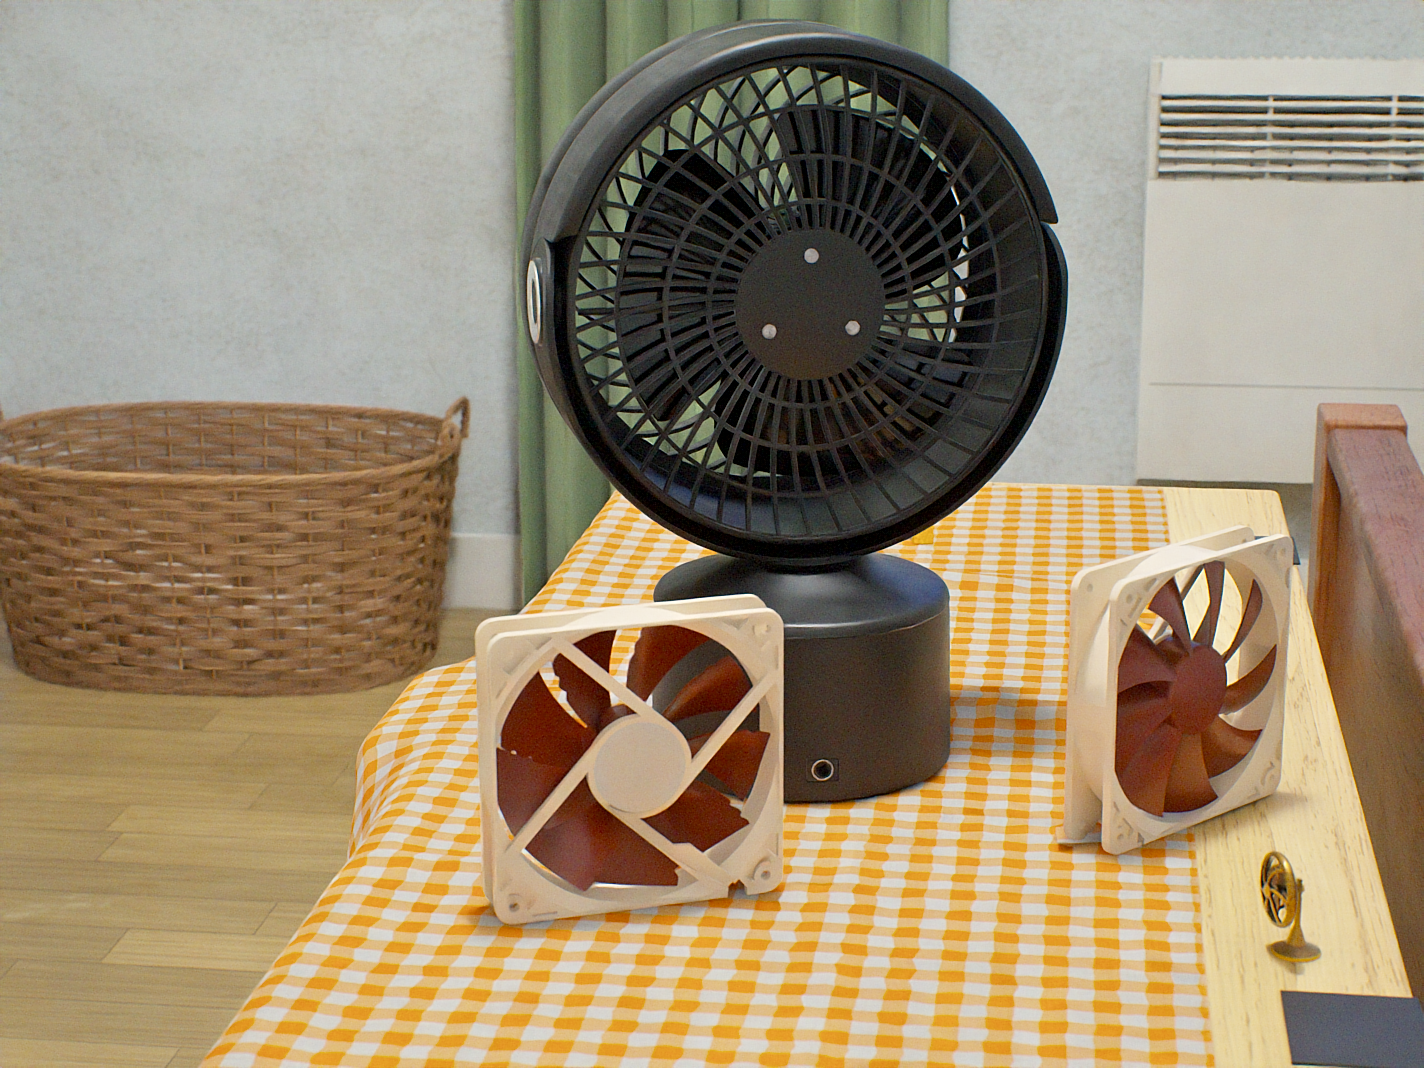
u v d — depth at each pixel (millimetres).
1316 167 2776
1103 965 1013
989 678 1352
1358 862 1114
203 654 2801
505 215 3005
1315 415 2842
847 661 1165
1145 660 1114
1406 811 1512
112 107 3037
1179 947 1029
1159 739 1133
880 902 1072
